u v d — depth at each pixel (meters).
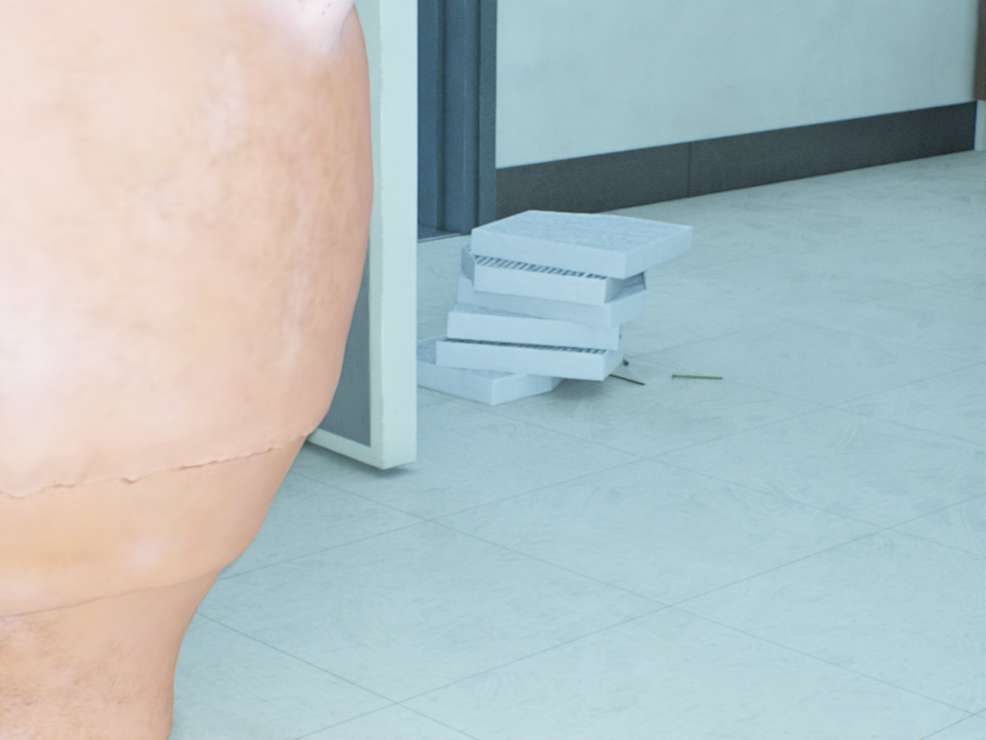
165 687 1.520
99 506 1.317
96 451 1.286
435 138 3.391
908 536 1.996
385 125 2.062
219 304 1.293
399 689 1.635
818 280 3.101
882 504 2.089
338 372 1.465
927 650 1.723
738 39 3.778
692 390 2.497
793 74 3.902
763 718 1.589
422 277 3.092
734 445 2.280
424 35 3.369
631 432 2.324
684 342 2.726
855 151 4.070
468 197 3.392
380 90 2.052
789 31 3.871
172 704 1.549
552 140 3.504
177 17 1.244
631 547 1.958
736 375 2.567
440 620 1.776
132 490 1.321
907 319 2.864
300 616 1.781
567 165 3.535
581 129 3.546
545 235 2.502
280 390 1.367
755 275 3.130
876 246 3.352
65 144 1.215
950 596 1.843
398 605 1.808
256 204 1.294
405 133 2.080
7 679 1.415
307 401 1.405
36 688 1.426
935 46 4.189
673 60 3.671
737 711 1.601
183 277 1.269
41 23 1.205
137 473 1.311
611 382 2.529
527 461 2.216
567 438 2.299
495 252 2.494
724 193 3.812
